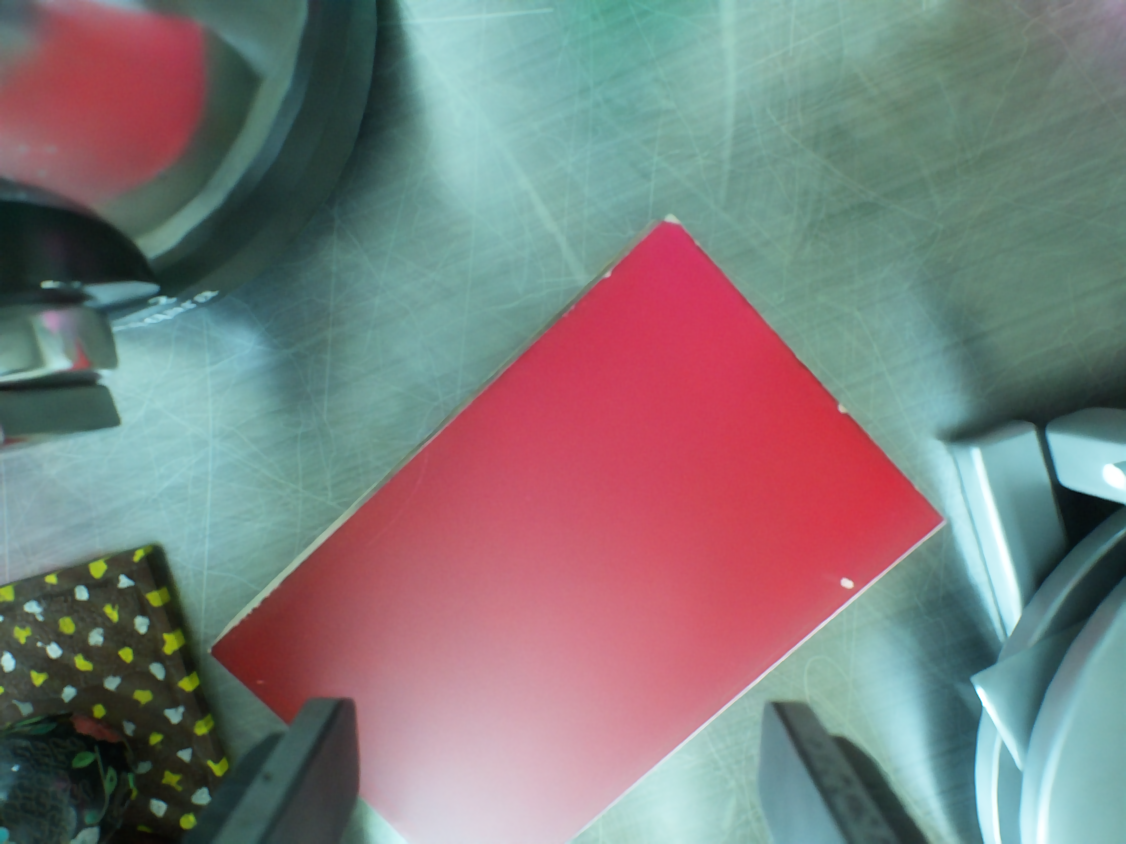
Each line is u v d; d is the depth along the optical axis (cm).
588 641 17.1
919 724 18.9
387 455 18.2
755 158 17.2
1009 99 16.9
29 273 10.2
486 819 17.7
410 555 16.9
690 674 17.1
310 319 17.8
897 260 17.4
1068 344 17.6
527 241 17.5
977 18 16.7
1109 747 14.7
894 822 8.3
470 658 17.2
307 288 17.7
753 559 16.8
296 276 17.7
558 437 16.6
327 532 17.9
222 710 19.1
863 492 16.5
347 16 14.0
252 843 7.4
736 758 19.1
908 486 16.5
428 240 17.5
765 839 19.4
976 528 18.1
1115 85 16.9
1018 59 16.8
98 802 16.3
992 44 16.8
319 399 18.0
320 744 9.1
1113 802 14.8
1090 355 17.7
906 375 17.8
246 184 13.6
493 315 17.7
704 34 16.8
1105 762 14.7
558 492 16.7
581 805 17.6
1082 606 16.2
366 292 17.7
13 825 15.0
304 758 8.8
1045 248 17.4
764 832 19.4
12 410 11.0
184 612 18.8
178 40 10.2
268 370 18.0
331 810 9.5
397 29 16.9
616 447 16.6
